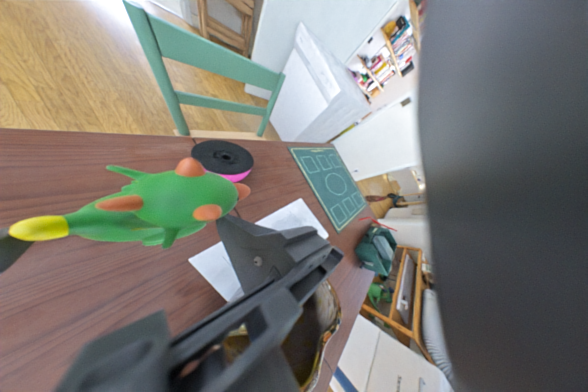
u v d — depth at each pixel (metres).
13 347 0.119
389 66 2.377
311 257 0.055
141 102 0.773
